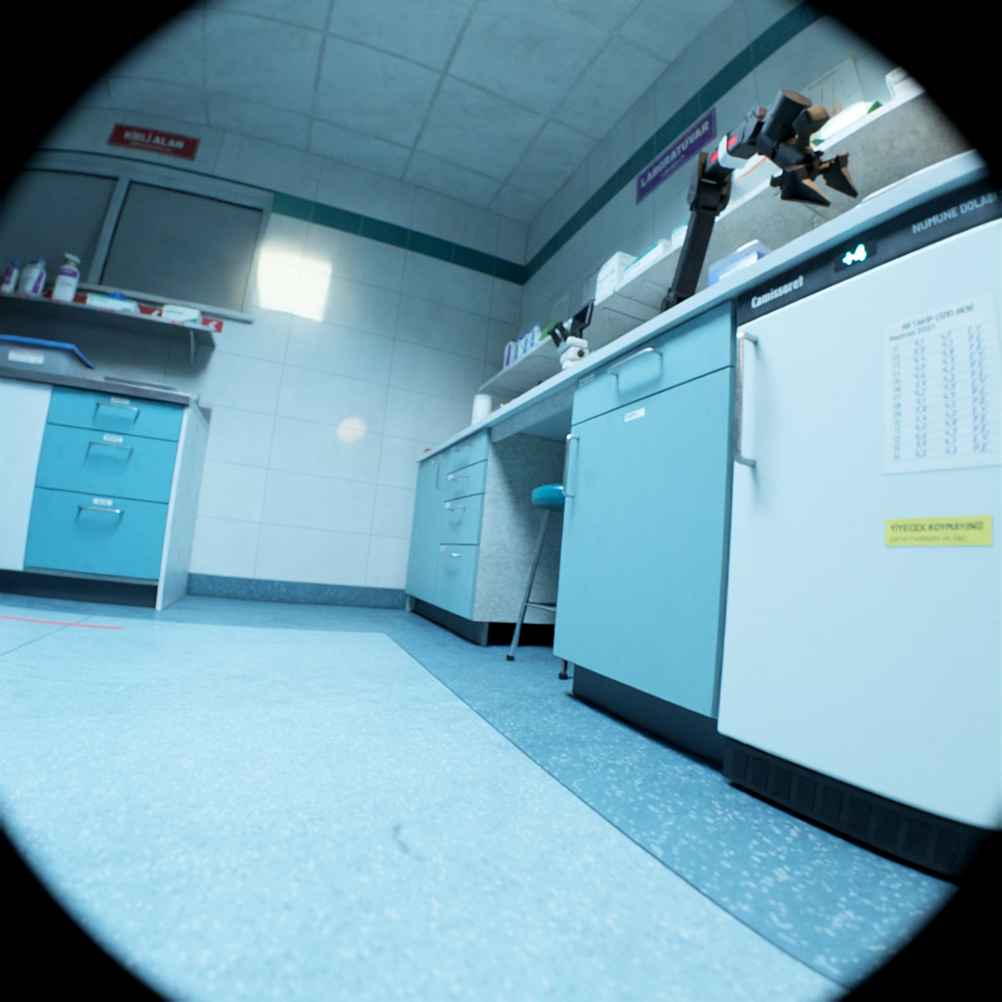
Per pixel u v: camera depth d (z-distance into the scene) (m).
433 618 2.633
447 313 3.256
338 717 1.004
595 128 2.618
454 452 2.422
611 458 1.236
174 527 2.107
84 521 1.898
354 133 2.779
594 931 0.444
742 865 0.570
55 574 1.858
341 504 2.932
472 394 3.296
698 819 0.692
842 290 0.717
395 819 0.630
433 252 3.239
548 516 1.808
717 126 1.847
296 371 2.868
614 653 1.131
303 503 2.849
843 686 0.652
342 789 0.696
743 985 0.367
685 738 0.997
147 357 2.556
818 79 1.403
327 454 2.915
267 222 2.917
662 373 1.100
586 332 2.264
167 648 1.382
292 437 2.843
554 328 2.005
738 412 0.832
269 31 2.079
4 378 1.785
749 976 0.378
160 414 2.034
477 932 0.432
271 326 2.823
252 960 0.356
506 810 0.686
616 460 1.216
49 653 1.123
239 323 2.754
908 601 0.590
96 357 2.452
